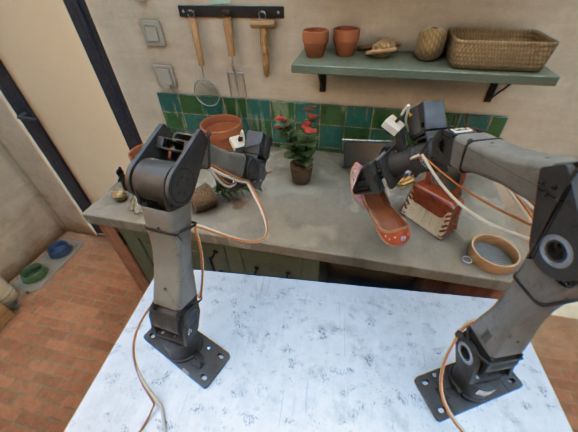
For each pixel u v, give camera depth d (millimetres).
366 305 689
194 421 525
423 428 511
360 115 1106
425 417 523
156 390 563
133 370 591
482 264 766
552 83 749
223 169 569
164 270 502
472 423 515
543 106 962
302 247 844
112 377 581
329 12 922
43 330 1591
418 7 865
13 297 1724
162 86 1218
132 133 1432
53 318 1643
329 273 1803
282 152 1242
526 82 760
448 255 812
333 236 874
